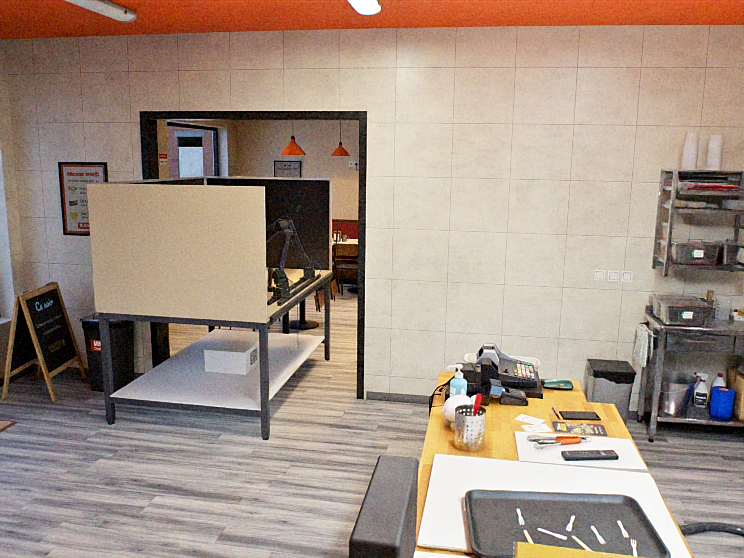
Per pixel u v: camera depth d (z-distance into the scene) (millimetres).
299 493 3742
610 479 2144
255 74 4894
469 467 2220
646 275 4668
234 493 3727
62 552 3123
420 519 1918
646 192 4561
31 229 5483
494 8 3988
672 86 4401
